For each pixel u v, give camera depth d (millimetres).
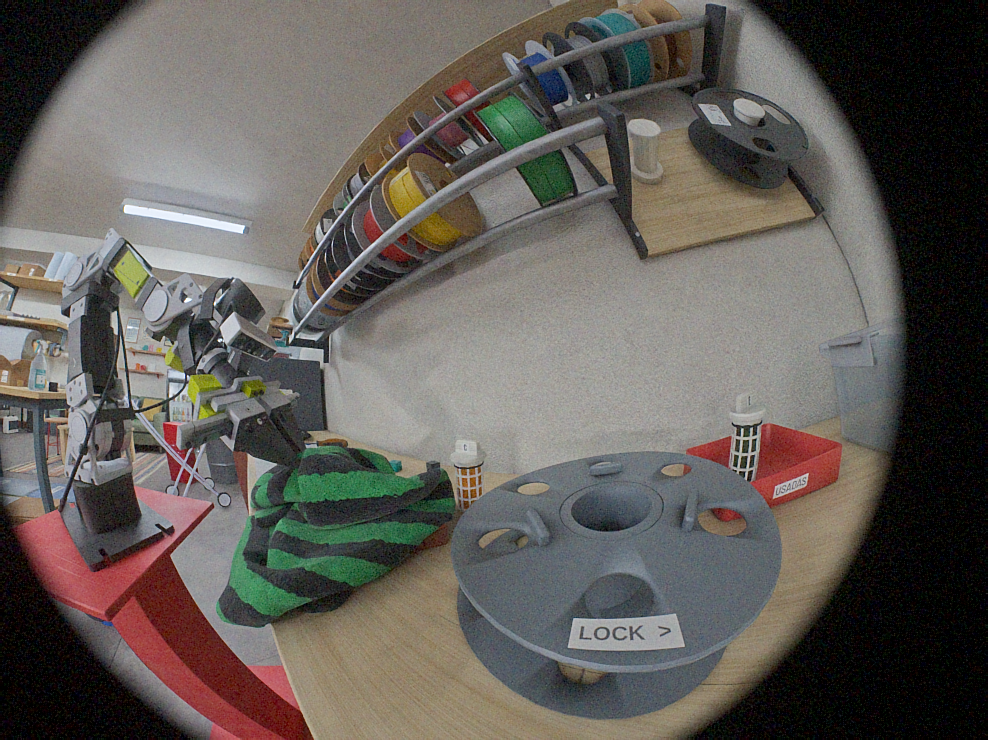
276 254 1565
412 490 149
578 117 243
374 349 657
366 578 76
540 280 343
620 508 88
